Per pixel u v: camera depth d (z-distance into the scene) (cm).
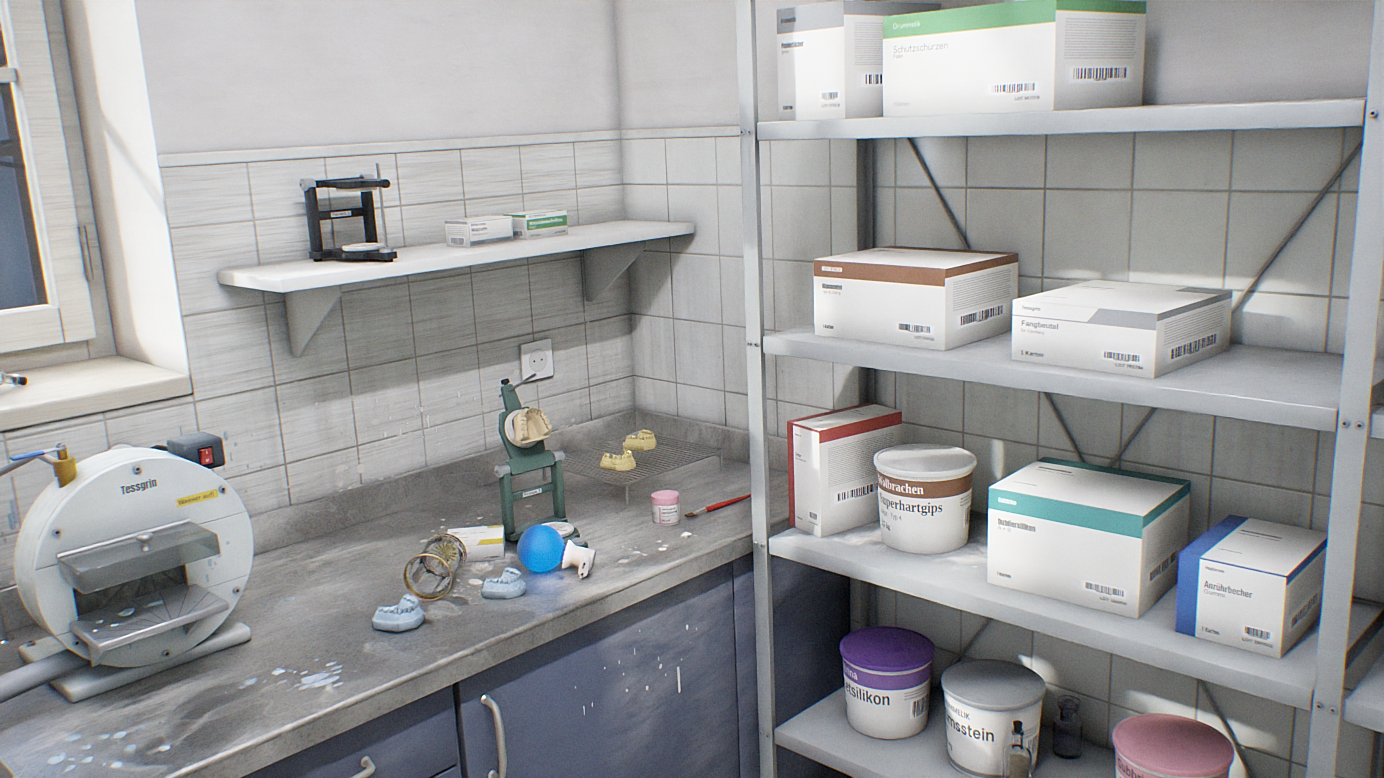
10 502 183.6
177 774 140.8
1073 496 176.6
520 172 246.4
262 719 153.0
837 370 234.9
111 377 201.5
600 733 195.7
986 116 164.1
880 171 218.5
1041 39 159.8
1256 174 172.8
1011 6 162.3
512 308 249.6
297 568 205.7
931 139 209.6
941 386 218.4
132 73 193.7
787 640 230.2
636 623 198.5
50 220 210.2
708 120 246.9
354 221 220.1
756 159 196.9
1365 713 144.4
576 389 265.7
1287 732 185.9
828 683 242.5
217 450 170.8
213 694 160.5
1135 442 194.1
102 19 197.9
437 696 170.2
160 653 166.6
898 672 209.4
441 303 236.5
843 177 224.6
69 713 157.0
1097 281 186.2
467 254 211.6
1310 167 167.6
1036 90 161.8
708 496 234.5
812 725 219.5
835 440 206.9
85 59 206.4
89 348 220.2
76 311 215.4
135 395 194.5
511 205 245.8
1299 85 167.2
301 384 216.7
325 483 223.0
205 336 202.5
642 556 204.0
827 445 206.0
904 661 211.0
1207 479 186.9
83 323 216.5
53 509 155.3
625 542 211.1
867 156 218.5
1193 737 181.9
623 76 261.9
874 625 239.9
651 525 219.3
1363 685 149.1
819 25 185.8
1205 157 177.4
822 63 186.7
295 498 218.9
